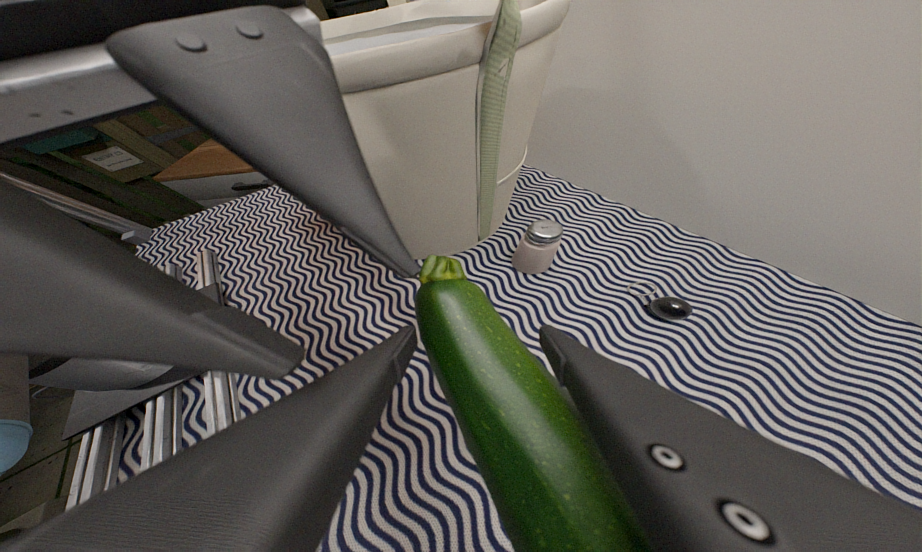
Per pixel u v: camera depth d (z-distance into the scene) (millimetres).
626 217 376
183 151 1187
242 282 391
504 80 147
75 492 221
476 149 186
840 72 177
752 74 208
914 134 172
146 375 267
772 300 269
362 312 326
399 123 143
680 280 298
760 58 199
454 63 122
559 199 423
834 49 173
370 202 55
